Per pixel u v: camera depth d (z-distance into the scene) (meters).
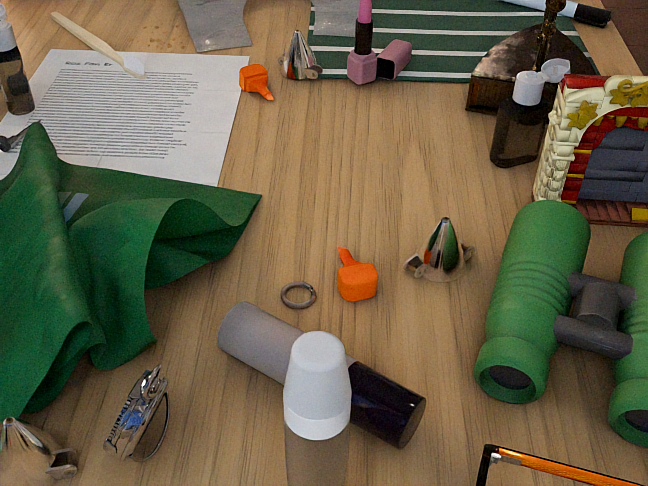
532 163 0.644
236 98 0.716
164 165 0.631
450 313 0.508
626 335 0.441
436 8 0.878
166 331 0.491
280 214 0.585
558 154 0.545
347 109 0.706
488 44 0.809
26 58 0.771
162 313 0.503
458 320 0.503
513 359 0.423
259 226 0.574
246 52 0.790
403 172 0.631
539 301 0.451
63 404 0.446
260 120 0.689
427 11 0.871
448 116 0.700
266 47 0.799
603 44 0.818
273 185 0.614
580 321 0.449
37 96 0.713
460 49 0.799
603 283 0.460
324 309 0.509
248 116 0.694
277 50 0.794
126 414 0.387
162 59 0.773
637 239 0.504
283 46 0.801
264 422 0.439
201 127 0.676
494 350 0.432
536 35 0.750
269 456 0.421
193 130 0.673
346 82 0.745
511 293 0.461
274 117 0.693
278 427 0.436
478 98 0.700
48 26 0.828
